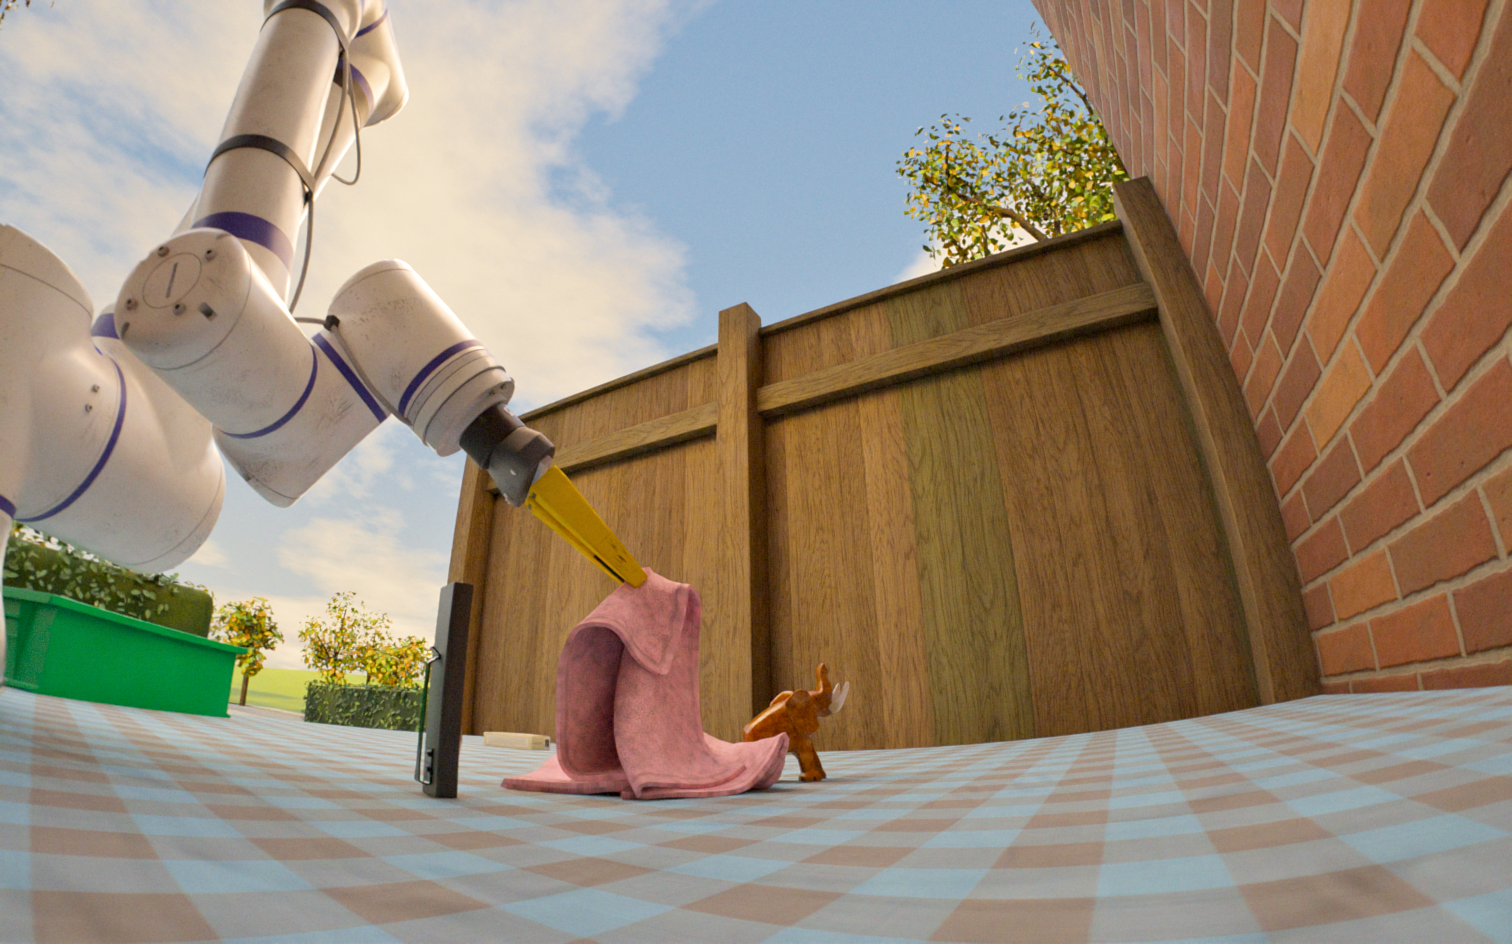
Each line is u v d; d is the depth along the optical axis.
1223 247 0.887
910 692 1.197
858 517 1.391
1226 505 0.962
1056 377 1.271
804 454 1.517
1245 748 0.347
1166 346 1.166
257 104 0.393
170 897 0.094
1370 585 0.586
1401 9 0.295
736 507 1.446
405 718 9.638
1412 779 0.151
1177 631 0.990
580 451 1.854
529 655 1.732
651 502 1.703
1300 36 0.448
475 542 1.942
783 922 0.137
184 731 0.474
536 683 1.684
